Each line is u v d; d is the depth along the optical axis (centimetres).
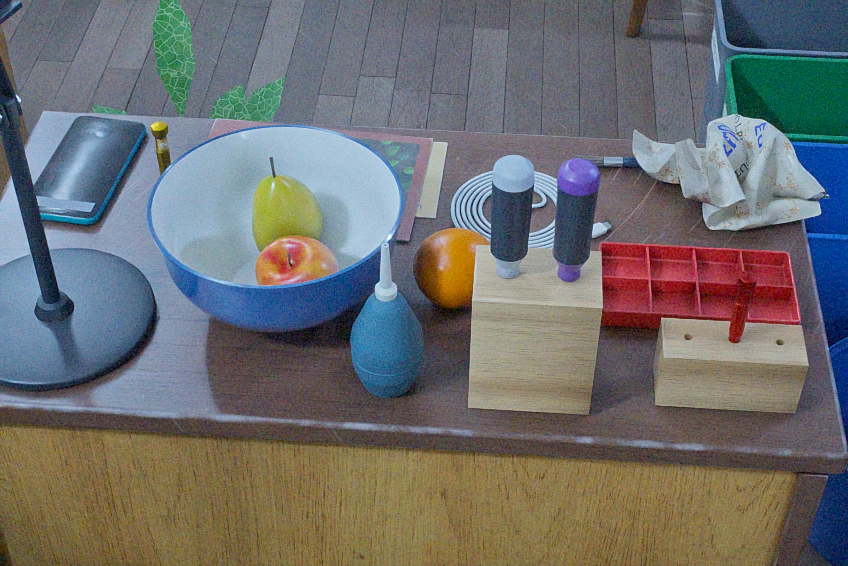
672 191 124.5
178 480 111.2
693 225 121.1
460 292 109.5
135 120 132.0
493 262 100.1
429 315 112.6
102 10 291.2
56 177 124.0
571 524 111.2
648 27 287.6
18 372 106.3
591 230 95.2
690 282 113.4
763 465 103.3
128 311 111.2
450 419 104.4
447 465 107.4
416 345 102.7
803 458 102.4
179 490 112.1
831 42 237.4
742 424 104.2
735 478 105.8
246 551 117.2
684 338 103.0
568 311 97.4
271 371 107.9
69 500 114.2
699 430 103.7
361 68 275.9
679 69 276.3
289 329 105.2
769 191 122.3
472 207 122.7
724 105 217.3
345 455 107.5
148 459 109.7
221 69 275.4
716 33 229.8
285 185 110.3
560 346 99.9
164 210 110.0
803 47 238.4
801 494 105.3
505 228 94.8
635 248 116.8
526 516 111.0
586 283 98.5
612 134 260.3
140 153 128.2
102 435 108.1
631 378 107.6
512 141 129.9
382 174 111.8
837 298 192.6
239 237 116.1
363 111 265.2
